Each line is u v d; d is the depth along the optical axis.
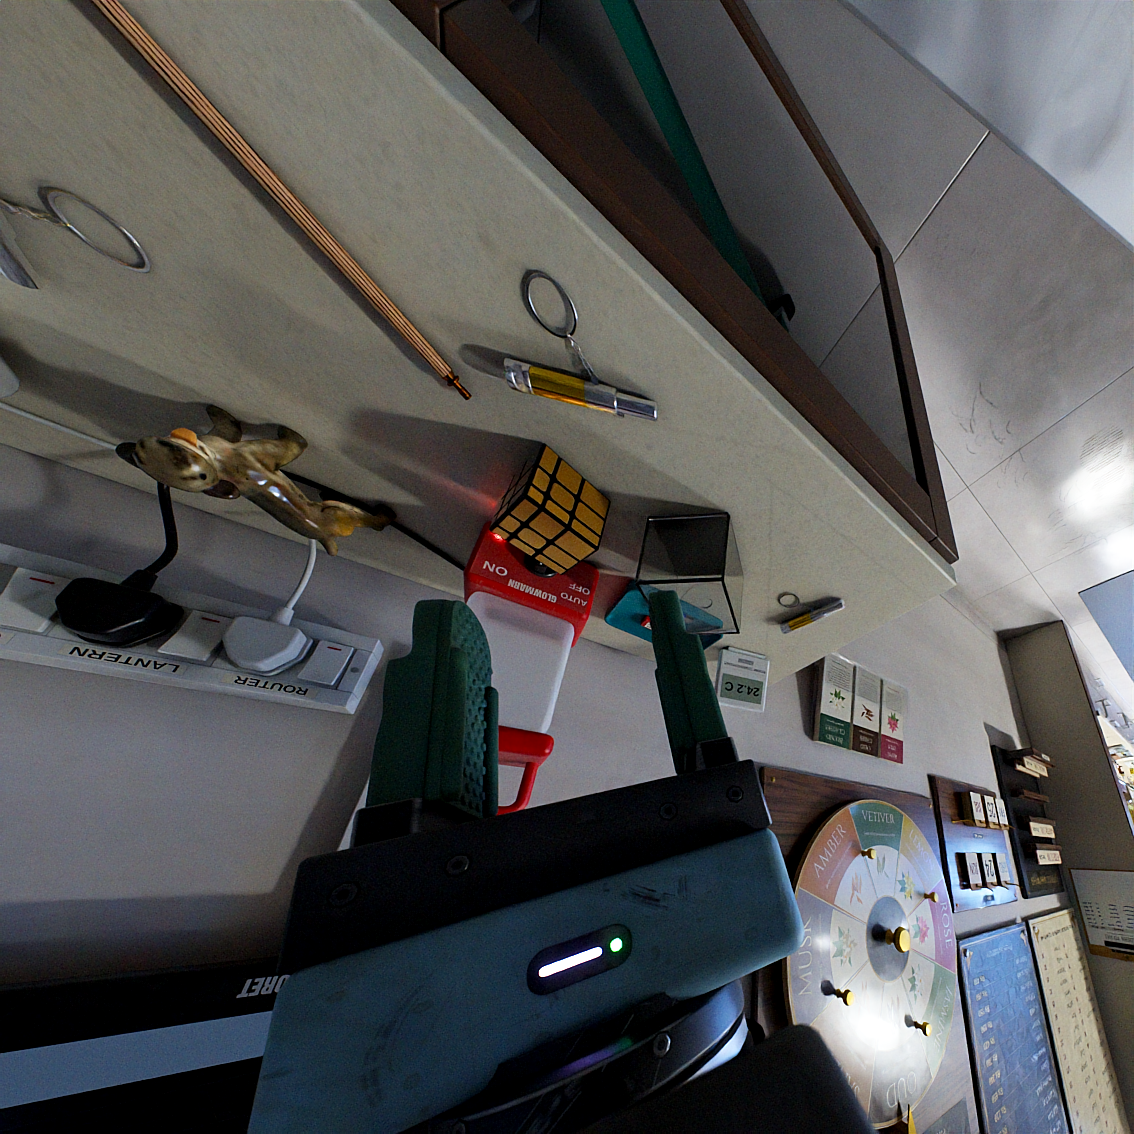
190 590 0.308
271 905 0.292
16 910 0.232
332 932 0.065
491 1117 0.056
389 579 0.394
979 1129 0.765
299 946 0.063
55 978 0.234
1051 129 0.149
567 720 0.470
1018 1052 0.909
